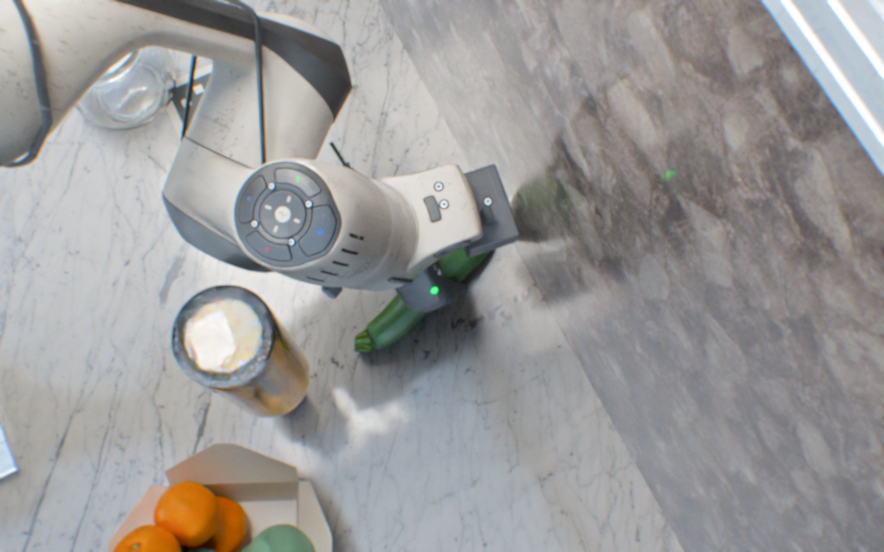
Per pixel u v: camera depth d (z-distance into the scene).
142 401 0.922
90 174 0.994
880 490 0.449
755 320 0.495
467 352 0.934
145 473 0.901
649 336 0.679
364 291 0.954
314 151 0.661
